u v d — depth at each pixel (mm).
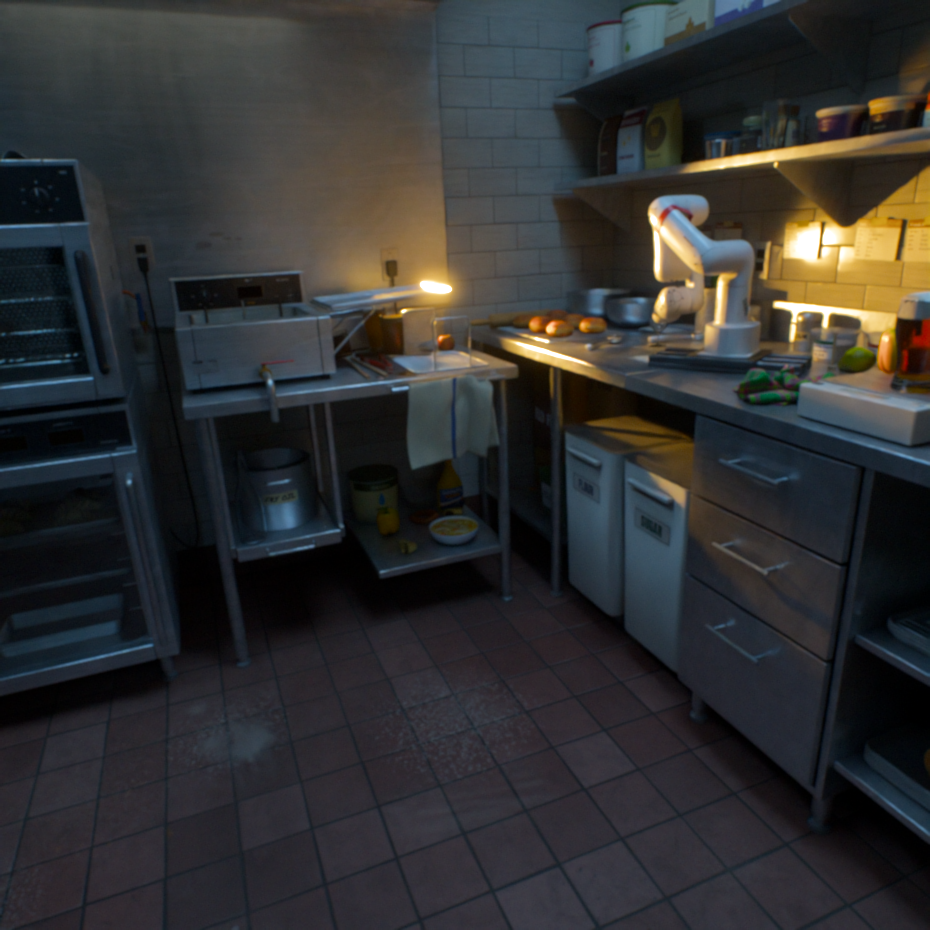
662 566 1880
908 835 1493
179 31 2167
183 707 2010
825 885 1392
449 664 2152
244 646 2160
